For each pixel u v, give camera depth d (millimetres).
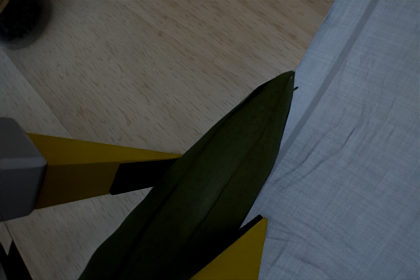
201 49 143
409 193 105
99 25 165
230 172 65
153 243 60
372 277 103
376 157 111
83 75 161
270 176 121
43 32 177
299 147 120
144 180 75
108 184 66
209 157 67
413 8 118
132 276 59
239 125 70
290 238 114
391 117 112
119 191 69
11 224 154
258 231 66
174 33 149
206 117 135
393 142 110
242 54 136
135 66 152
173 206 63
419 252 101
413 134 109
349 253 107
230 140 68
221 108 133
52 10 179
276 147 72
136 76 151
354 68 120
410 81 113
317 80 123
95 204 142
